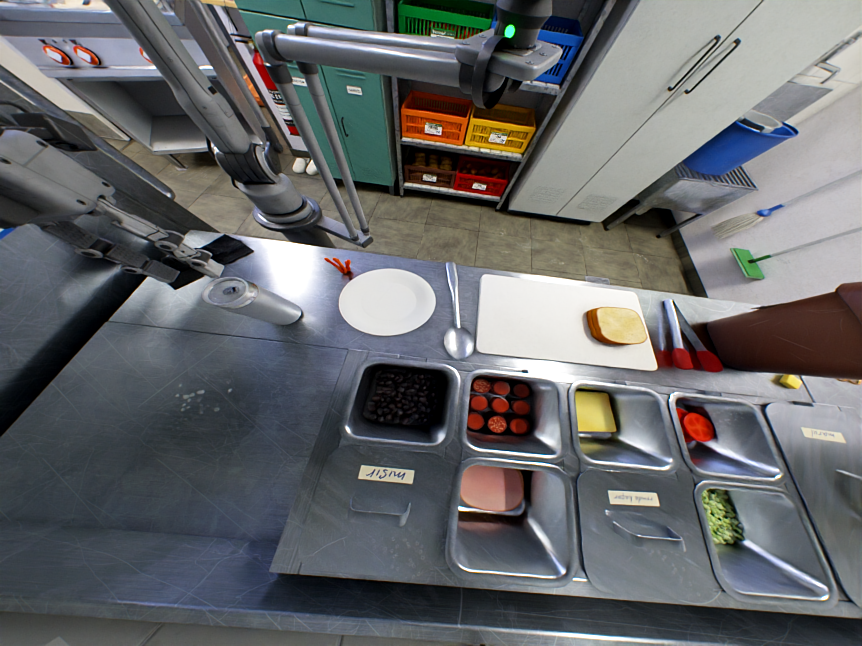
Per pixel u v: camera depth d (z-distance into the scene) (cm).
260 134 169.9
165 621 21.9
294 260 51.2
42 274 35.6
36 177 14.0
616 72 93.8
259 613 22.7
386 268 52.4
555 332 47.3
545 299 50.7
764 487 33.0
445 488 29.5
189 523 31.1
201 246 50.6
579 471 32.1
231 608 22.8
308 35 21.9
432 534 27.4
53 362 38.7
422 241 168.1
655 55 87.8
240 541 30.6
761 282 136.2
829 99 123.2
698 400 40.7
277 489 33.5
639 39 84.3
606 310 47.9
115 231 42.6
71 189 15.4
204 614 22.3
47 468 32.3
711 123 107.5
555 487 32.2
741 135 118.9
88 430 34.6
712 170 137.2
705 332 52.5
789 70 87.7
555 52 14.5
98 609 21.9
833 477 34.3
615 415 43.2
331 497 28.1
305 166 188.4
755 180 149.0
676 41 83.8
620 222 179.6
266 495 33.1
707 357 47.9
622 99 102.4
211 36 30.7
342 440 31.2
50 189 14.5
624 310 48.3
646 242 189.3
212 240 51.6
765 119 120.4
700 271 168.4
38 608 21.6
